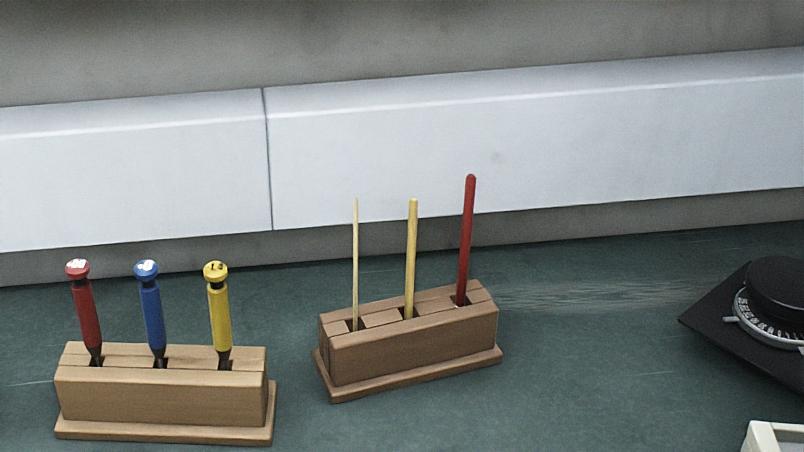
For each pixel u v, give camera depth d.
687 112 0.662
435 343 0.641
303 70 0.674
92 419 0.621
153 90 0.674
